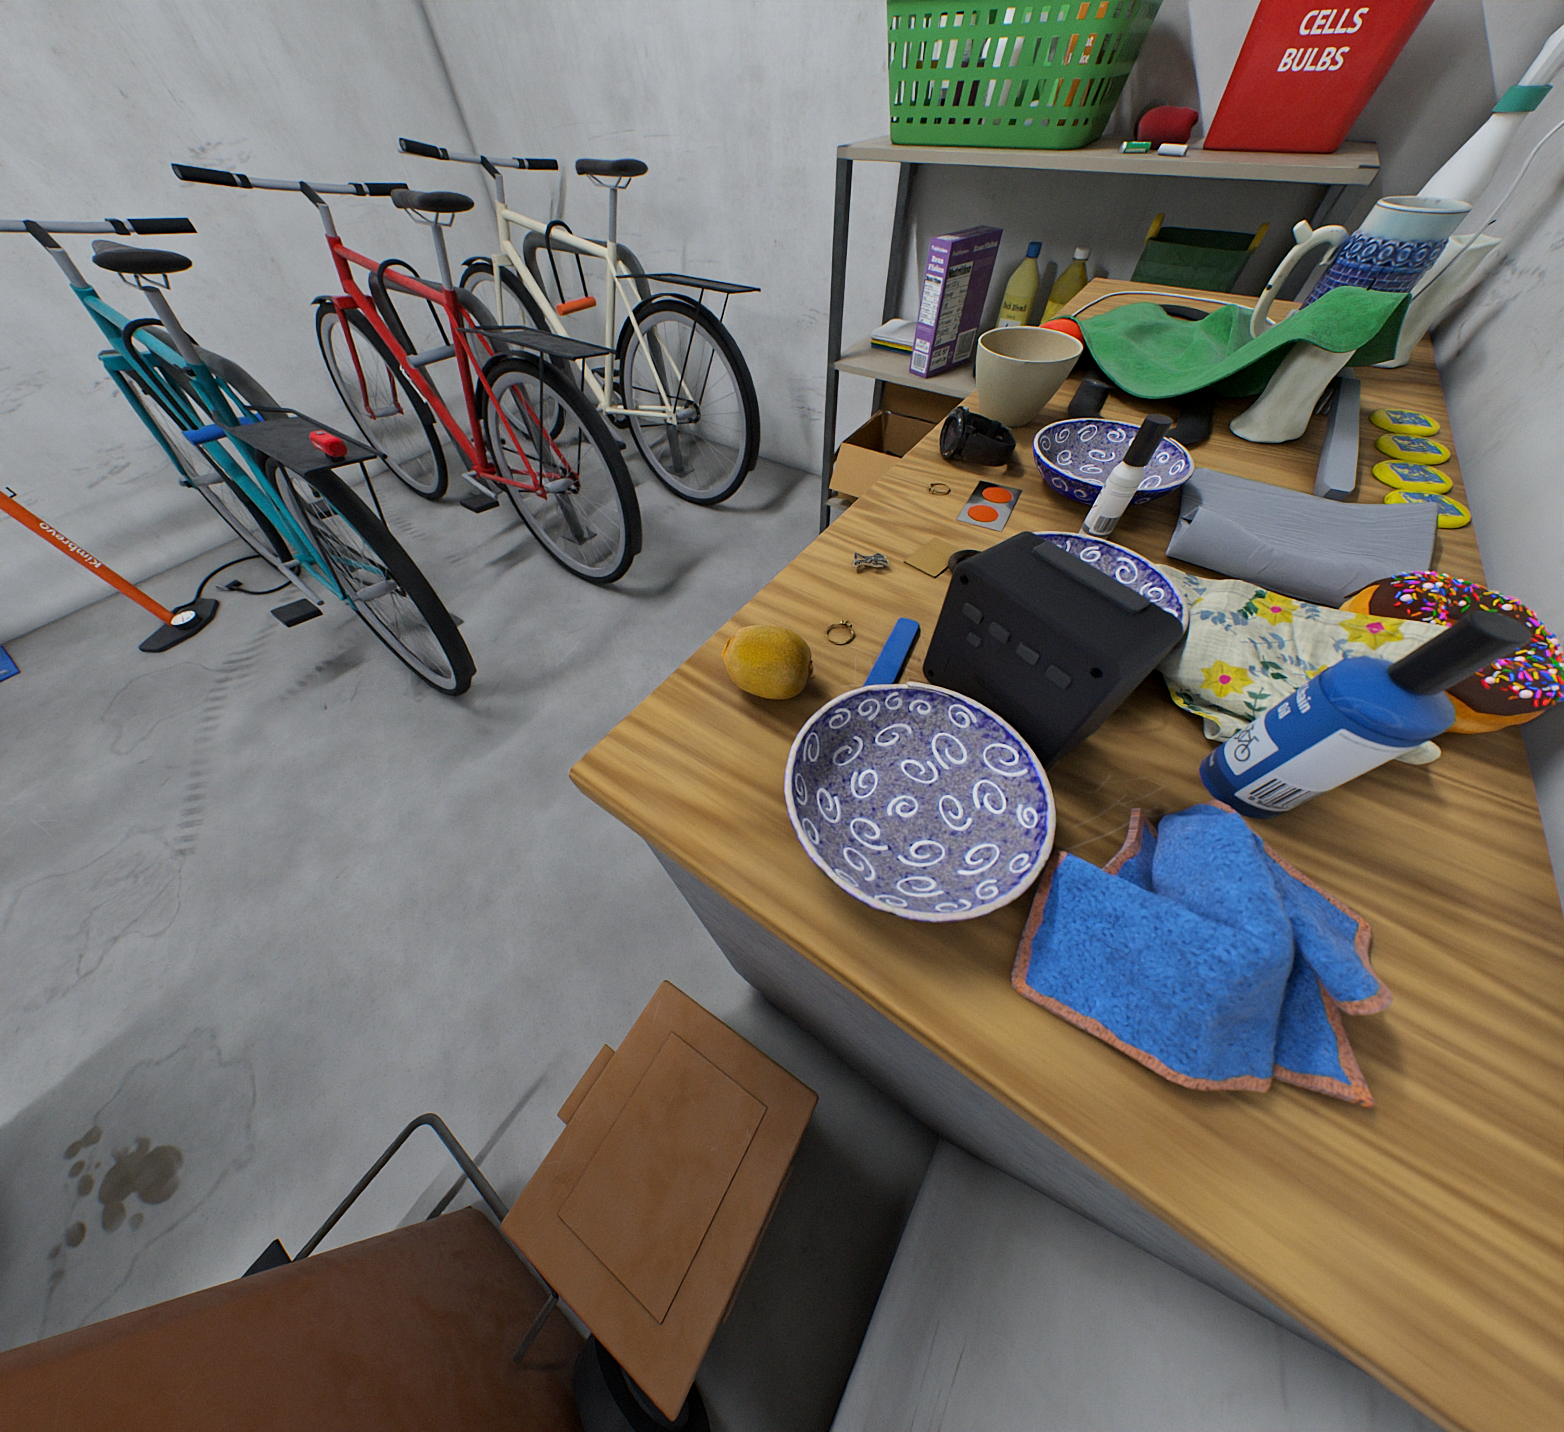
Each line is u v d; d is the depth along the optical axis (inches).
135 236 60.42
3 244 54.19
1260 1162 7.10
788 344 74.04
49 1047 38.17
